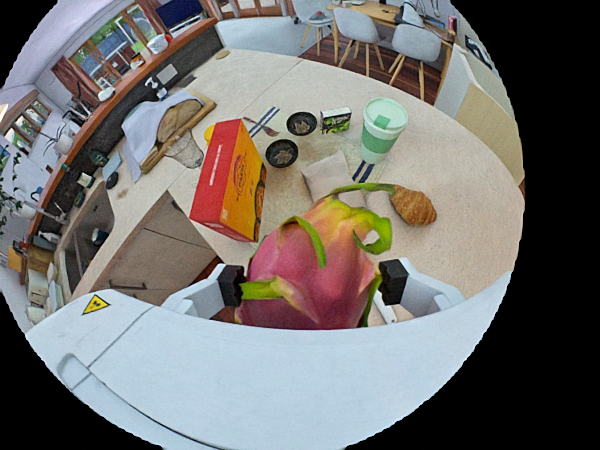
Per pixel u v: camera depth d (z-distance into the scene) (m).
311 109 0.596
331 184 0.434
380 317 0.302
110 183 0.792
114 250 0.620
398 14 0.964
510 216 0.199
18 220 1.083
